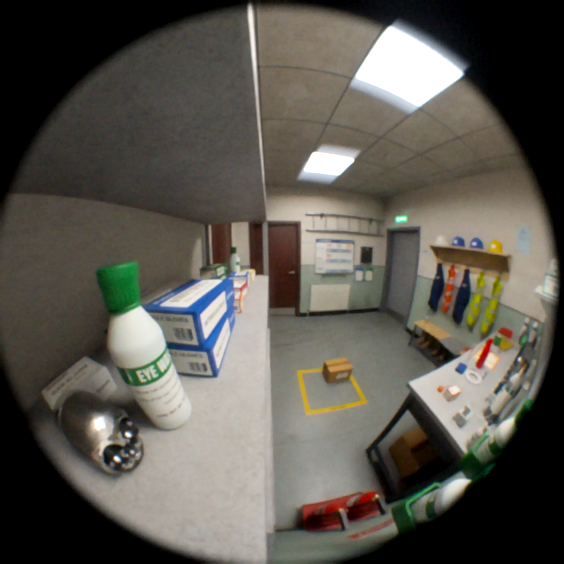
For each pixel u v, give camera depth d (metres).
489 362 0.422
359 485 0.511
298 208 3.085
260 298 0.684
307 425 1.191
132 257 0.434
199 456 0.112
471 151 0.467
